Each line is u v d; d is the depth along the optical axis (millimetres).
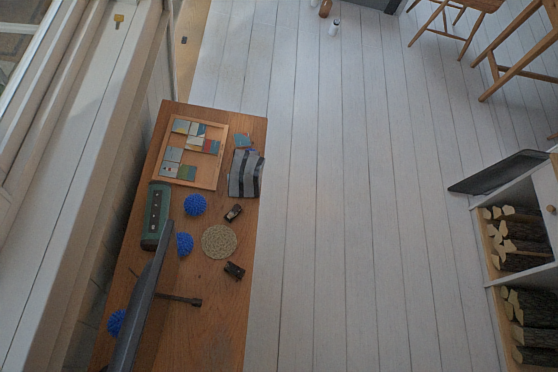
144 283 687
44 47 742
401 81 2580
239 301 985
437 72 2703
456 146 2409
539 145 2575
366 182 2135
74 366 882
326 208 2004
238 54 2379
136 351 569
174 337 914
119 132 975
